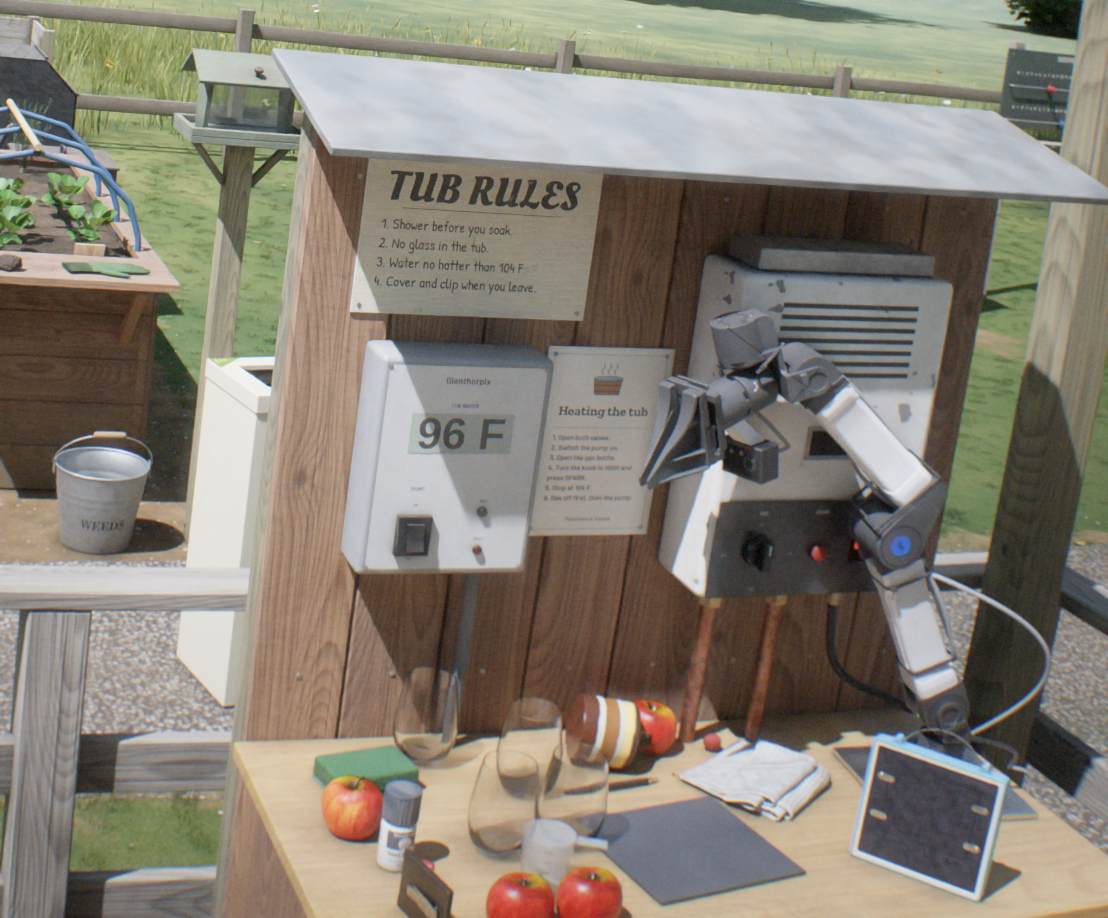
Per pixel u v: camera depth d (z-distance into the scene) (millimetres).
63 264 5063
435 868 1889
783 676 2370
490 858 1922
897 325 2199
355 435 2123
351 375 2127
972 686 2702
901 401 2216
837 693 2411
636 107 2185
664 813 2057
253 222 9846
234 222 4907
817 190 2287
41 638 2320
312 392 2115
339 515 2144
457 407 2087
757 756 2201
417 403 2071
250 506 3946
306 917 1845
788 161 2093
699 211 2239
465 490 2104
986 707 2661
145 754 2415
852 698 2411
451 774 2115
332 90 2039
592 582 2261
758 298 2133
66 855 2368
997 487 6366
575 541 2246
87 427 5281
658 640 2302
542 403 2119
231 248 4914
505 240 2161
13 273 4925
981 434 7082
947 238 2358
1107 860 2016
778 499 2179
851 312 2176
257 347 7191
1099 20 2592
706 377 2199
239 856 2124
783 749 2199
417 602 2190
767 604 2284
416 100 2060
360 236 2105
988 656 2674
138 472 4977
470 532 2113
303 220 2095
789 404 2166
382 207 2109
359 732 2190
